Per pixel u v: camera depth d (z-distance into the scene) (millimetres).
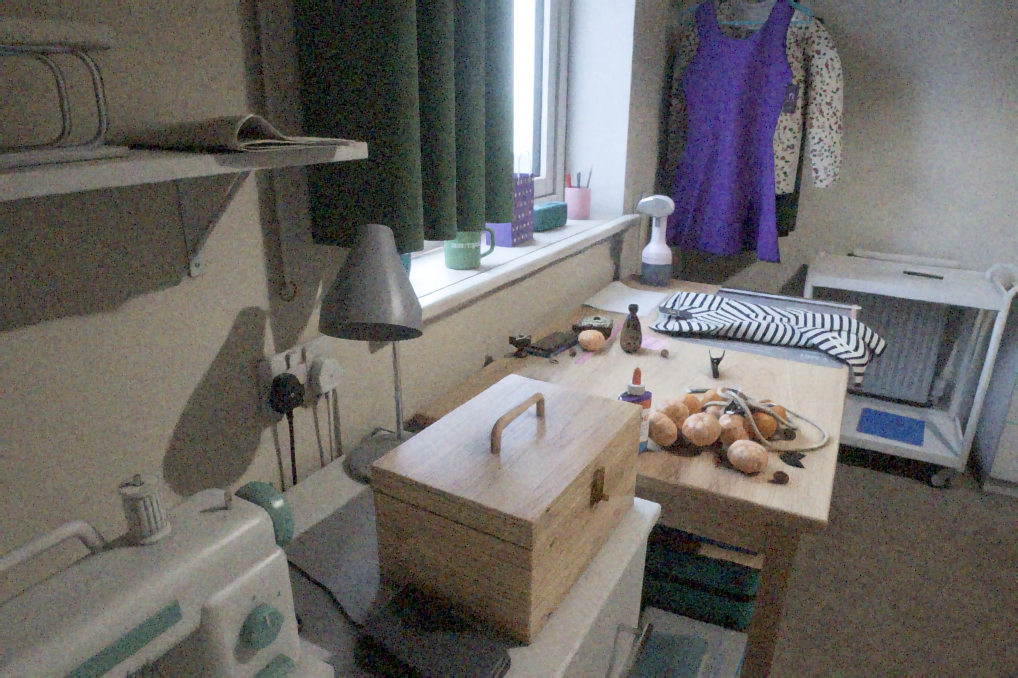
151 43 688
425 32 859
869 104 2456
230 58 778
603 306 1818
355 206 881
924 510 2182
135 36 671
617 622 878
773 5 2123
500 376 1351
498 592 687
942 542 2015
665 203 1907
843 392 1290
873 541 2026
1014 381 2148
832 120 2131
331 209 906
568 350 1497
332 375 994
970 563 1916
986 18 2194
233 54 780
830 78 2087
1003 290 2126
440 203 937
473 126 971
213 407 849
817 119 2131
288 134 879
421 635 646
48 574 685
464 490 686
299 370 967
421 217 880
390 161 838
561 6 1967
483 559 684
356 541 853
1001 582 1831
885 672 1538
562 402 890
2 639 378
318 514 907
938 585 1827
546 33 1953
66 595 417
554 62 2011
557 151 2117
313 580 774
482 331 1450
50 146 553
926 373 2575
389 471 720
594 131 2096
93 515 723
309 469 1033
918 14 2290
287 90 863
